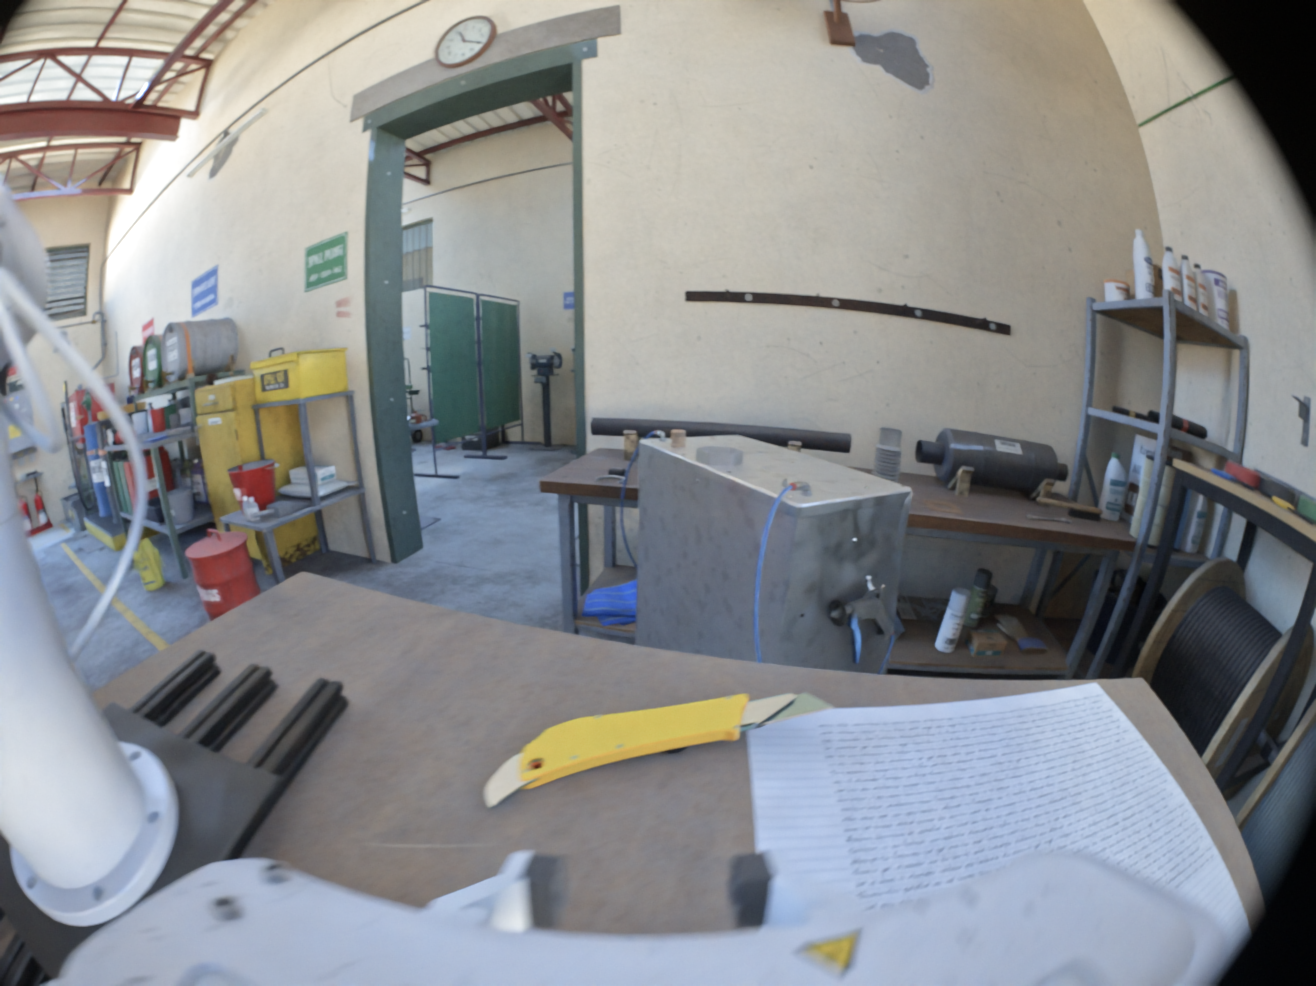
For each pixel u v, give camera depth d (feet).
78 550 7.742
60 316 8.886
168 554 7.826
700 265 4.799
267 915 0.175
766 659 1.936
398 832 0.602
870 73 3.217
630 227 4.883
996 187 3.211
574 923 0.478
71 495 10.684
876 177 3.763
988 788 0.575
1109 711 0.621
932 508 3.421
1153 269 2.065
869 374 4.573
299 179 5.999
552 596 6.692
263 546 6.925
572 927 0.471
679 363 5.252
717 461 2.252
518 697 0.953
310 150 5.744
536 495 11.611
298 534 7.686
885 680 0.933
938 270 3.891
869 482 1.974
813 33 3.207
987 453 3.640
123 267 9.125
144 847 0.336
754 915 0.293
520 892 0.311
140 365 7.022
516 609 6.333
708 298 4.880
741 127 4.046
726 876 0.539
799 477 2.043
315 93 5.313
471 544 8.585
